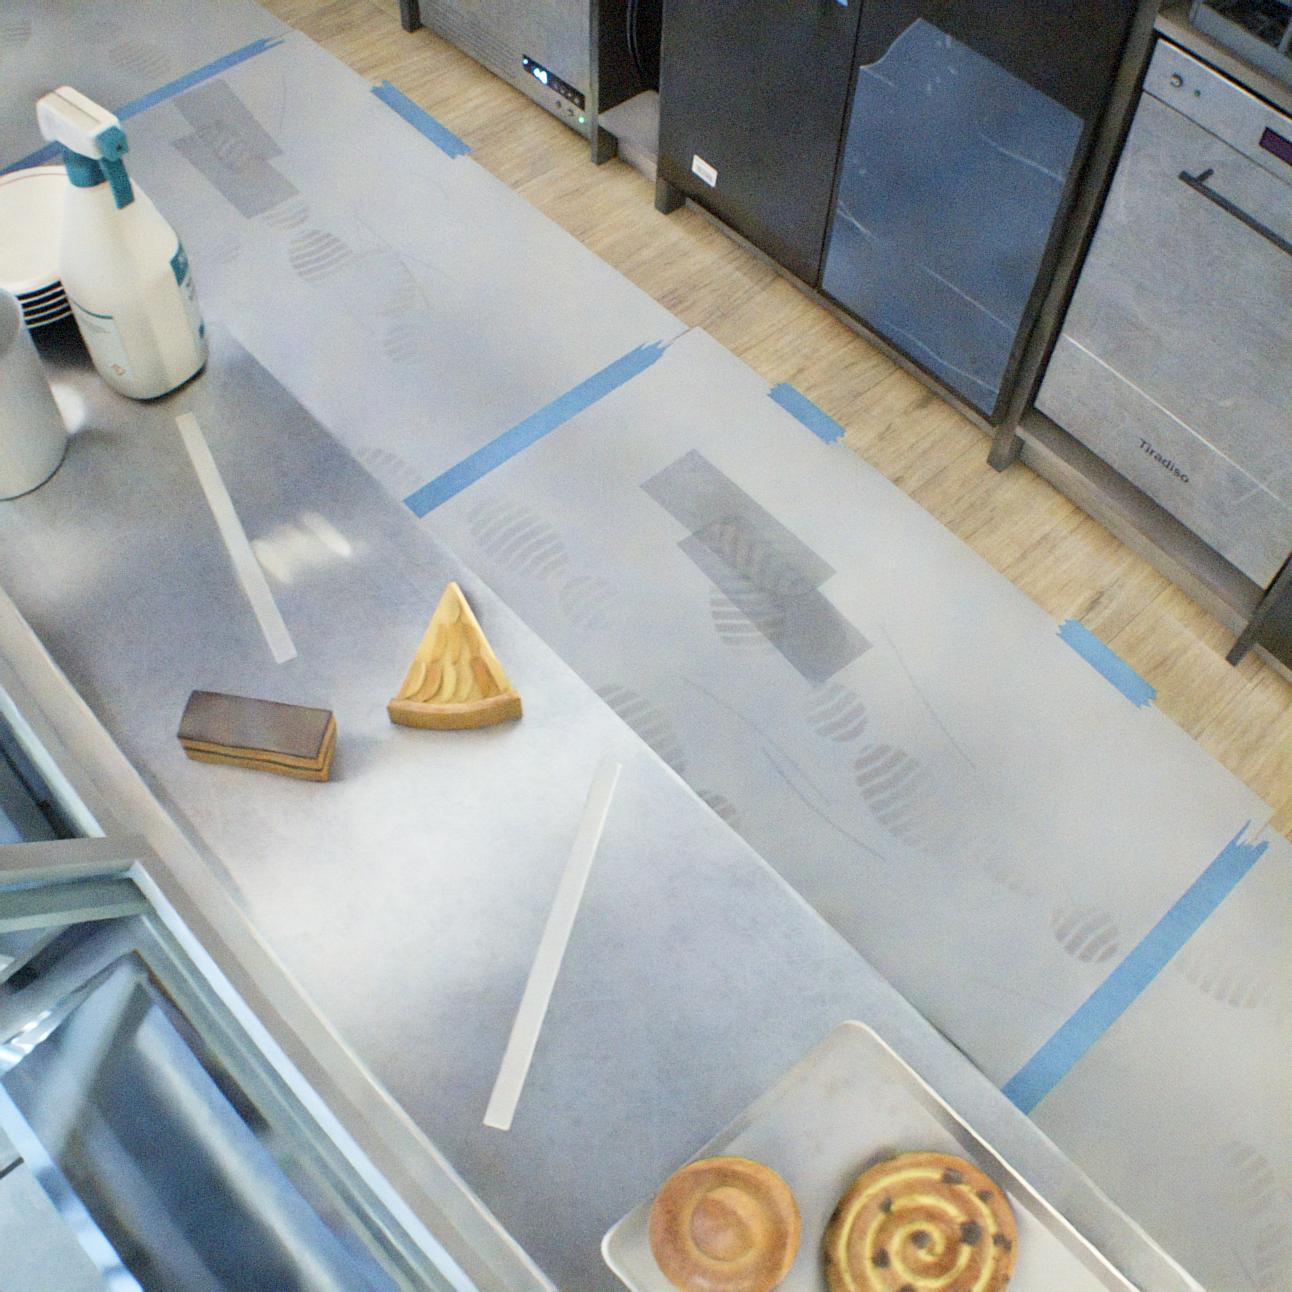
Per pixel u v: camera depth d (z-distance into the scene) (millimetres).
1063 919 1810
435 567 972
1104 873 1845
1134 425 1920
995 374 2036
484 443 2192
